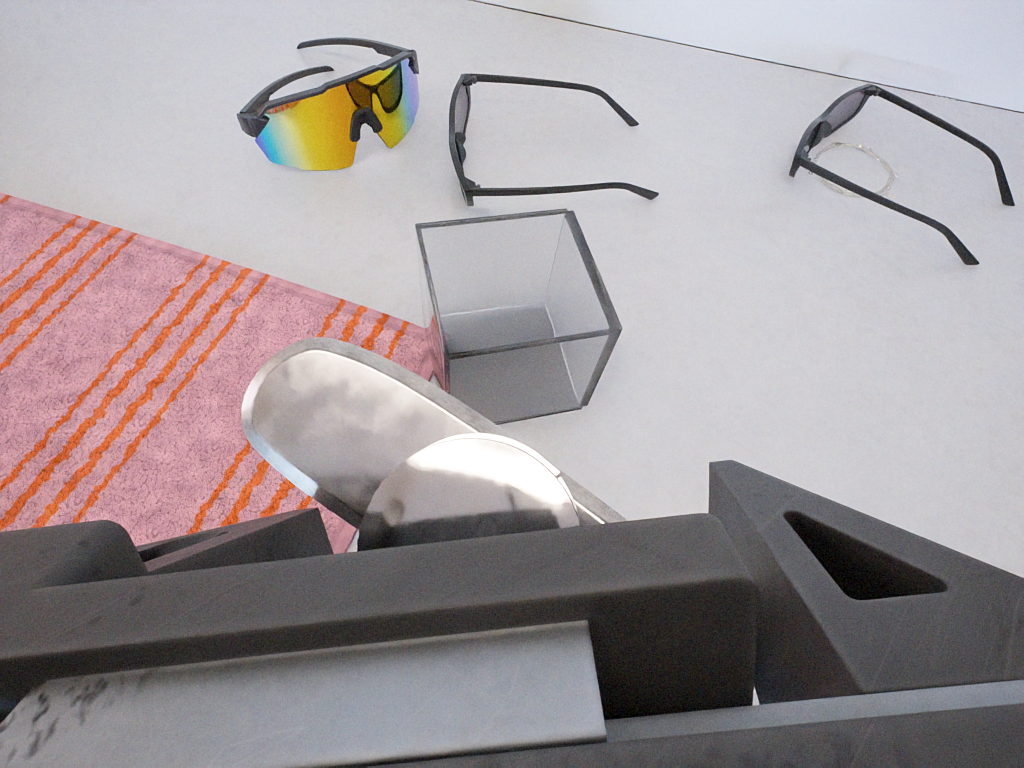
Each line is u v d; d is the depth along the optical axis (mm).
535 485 75
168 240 349
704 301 348
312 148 374
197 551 65
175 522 253
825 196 410
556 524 74
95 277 325
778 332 338
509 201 387
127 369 293
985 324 352
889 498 284
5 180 368
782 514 80
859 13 458
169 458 269
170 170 383
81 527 52
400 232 364
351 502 97
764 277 362
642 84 475
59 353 296
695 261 366
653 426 298
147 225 354
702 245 375
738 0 474
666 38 514
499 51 489
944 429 308
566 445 289
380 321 320
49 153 384
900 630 59
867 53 480
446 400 100
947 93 488
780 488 86
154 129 405
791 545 74
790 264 370
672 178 410
